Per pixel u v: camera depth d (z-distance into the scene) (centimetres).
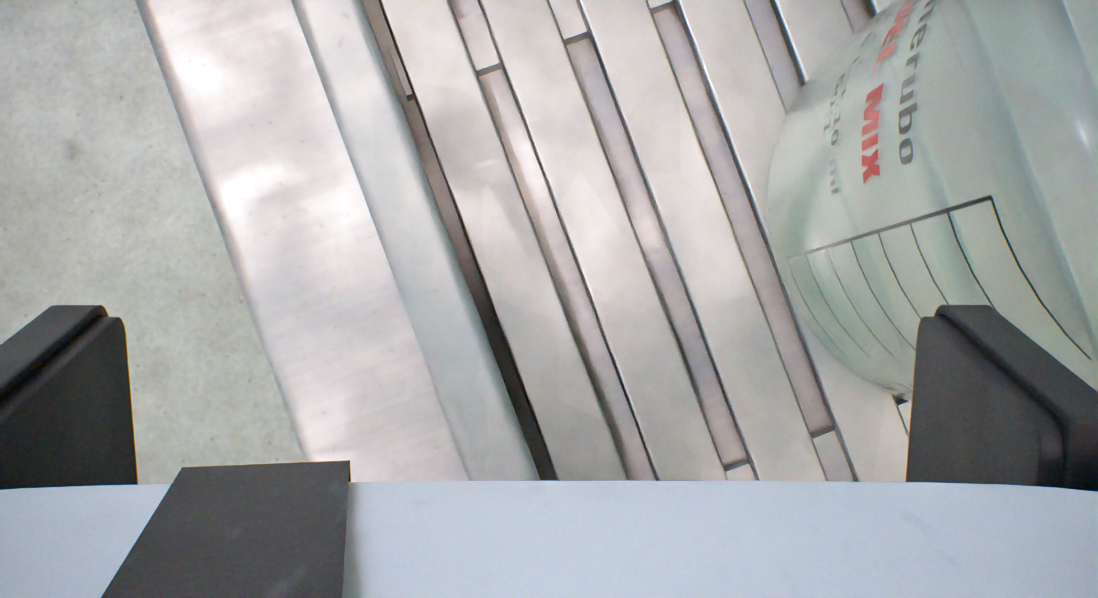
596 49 30.2
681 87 31.4
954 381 13.8
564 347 29.8
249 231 30.7
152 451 118.5
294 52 30.9
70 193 119.0
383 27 31.1
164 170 119.6
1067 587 7.1
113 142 119.4
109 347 14.3
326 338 30.7
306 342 30.7
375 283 30.8
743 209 31.4
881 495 8.6
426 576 6.9
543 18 30.1
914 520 8.0
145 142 119.6
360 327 30.7
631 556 7.3
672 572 7.0
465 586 6.8
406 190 27.9
